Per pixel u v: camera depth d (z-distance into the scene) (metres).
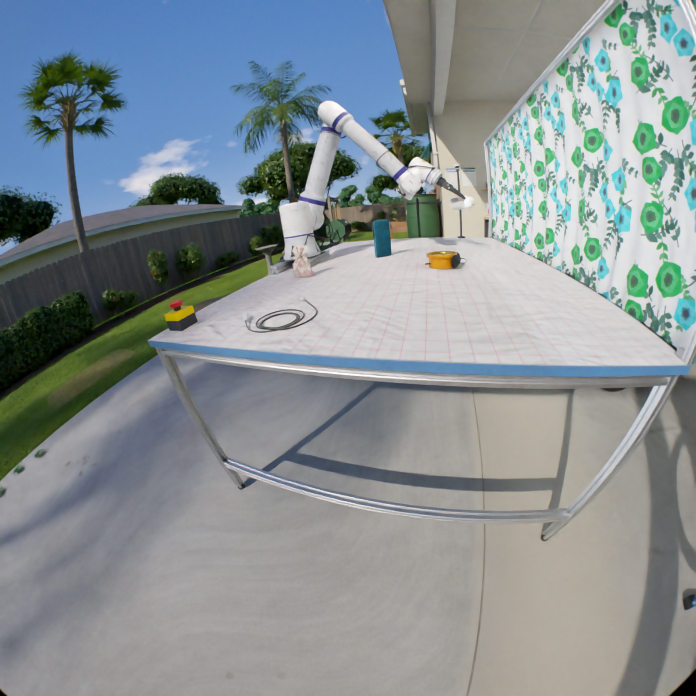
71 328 3.195
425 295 0.628
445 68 1.453
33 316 2.458
